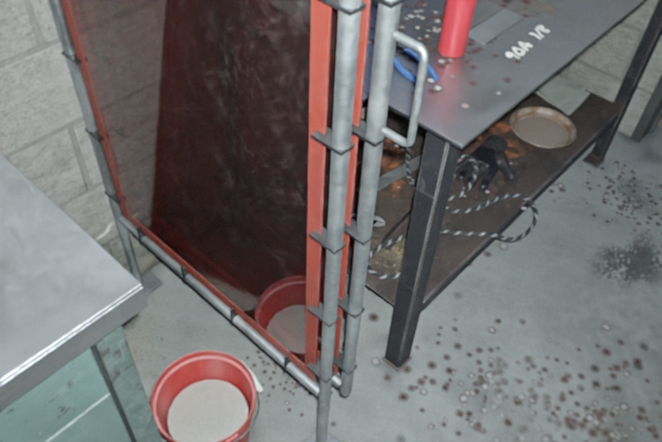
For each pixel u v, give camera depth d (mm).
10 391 708
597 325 1860
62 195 1528
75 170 1518
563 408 1677
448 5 1174
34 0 1228
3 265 792
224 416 1482
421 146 1998
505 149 1985
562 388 1717
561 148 2020
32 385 730
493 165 1913
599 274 1990
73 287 774
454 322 1846
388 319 1844
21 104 1323
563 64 1241
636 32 2231
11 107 1310
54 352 729
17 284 774
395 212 1800
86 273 789
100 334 774
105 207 1657
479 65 1225
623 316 1885
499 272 1979
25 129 1361
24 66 1284
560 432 1632
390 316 1851
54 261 800
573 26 1339
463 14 1169
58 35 1303
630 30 2242
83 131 1477
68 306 756
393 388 1696
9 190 880
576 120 2121
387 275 1631
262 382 1692
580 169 2319
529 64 1235
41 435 842
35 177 1443
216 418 1479
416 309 1555
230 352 1749
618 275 1990
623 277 1986
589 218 2153
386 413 1647
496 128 2075
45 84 1340
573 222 2137
